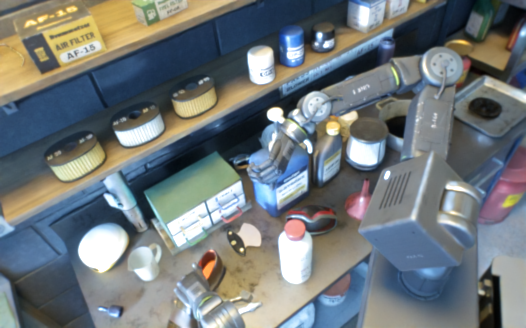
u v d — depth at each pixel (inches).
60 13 28.19
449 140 31.28
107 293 44.09
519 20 68.46
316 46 45.48
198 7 33.14
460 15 78.17
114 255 44.71
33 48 26.63
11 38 32.86
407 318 22.16
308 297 41.34
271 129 57.26
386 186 20.09
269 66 41.34
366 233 18.93
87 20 27.46
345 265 43.45
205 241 47.60
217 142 55.90
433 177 18.17
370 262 28.58
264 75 41.86
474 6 73.28
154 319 41.41
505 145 53.46
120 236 46.04
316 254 44.79
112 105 43.26
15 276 49.28
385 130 49.14
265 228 48.01
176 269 45.32
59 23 26.98
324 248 45.22
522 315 22.25
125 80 42.40
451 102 31.37
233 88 42.84
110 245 44.93
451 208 17.48
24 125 38.64
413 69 32.15
